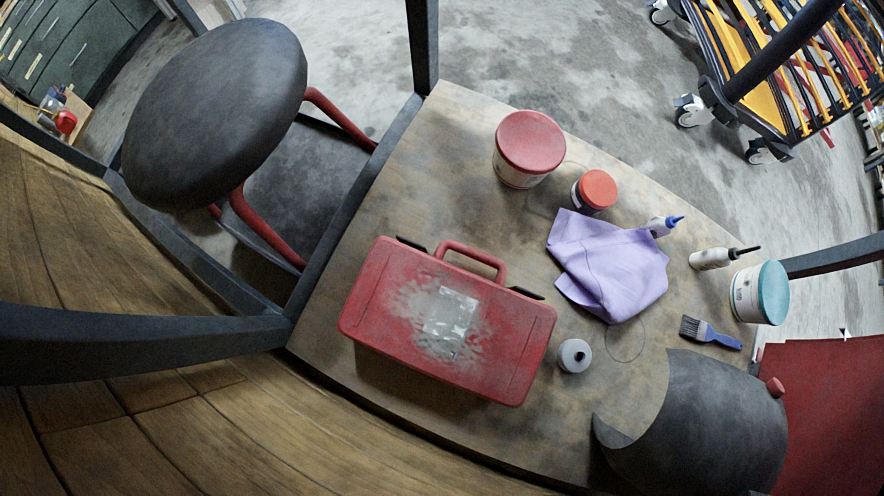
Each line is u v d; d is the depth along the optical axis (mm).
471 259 450
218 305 483
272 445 232
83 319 117
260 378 343
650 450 235
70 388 105
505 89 761
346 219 486
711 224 461
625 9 889
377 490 245
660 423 240
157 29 953
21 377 51
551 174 483
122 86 858
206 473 149
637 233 442
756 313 354
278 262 560
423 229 462
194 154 251
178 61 288
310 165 621
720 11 983
